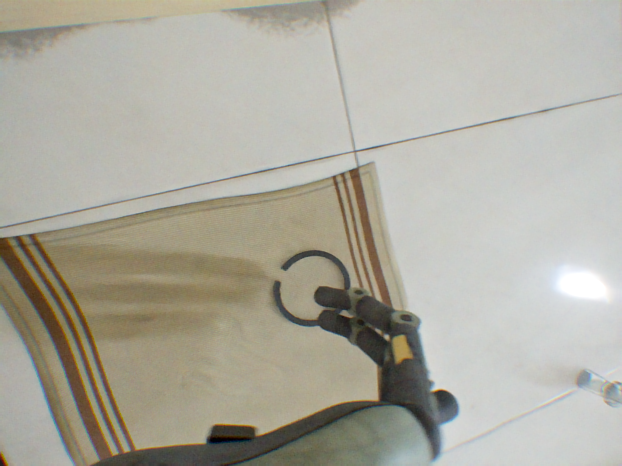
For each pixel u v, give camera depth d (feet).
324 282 0.713
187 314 0.645
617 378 1.025
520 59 0.769
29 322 0.573
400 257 0.757
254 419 0.714
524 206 0.833
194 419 0.678
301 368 0.727
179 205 0.612
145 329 0.627
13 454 0.598
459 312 0.825
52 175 0.554
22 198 0.548
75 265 0.580
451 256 0.794
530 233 0.850
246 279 0.666
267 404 0.717
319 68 0.648
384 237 0.735
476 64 0.740
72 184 0.564
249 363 0.693
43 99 0.536
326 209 0.690
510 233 0.833
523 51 0.768
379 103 0.691
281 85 0.633
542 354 0.923
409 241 0.757
